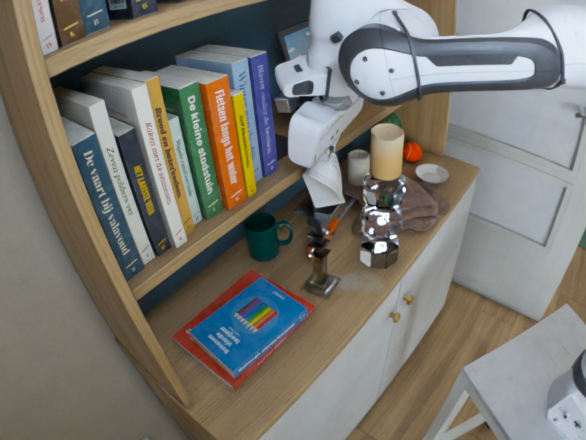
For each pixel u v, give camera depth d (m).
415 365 1.612
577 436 0.602
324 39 0.505
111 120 0.497
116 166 0.474
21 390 0.694
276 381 0.768
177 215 0.570
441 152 1.352
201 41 0.757
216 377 0.779
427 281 1.257
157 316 0.912
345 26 0.482
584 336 0.803
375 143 0.797
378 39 0.398
